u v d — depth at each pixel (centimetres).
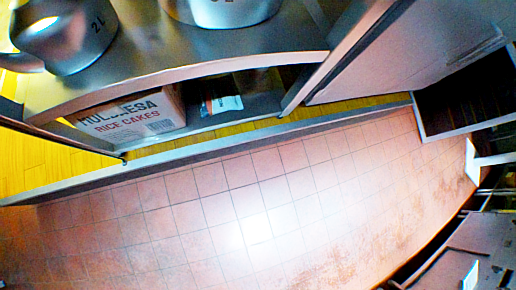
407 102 87.8
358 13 21.2
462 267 67.1
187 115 53.1
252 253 82.0
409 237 102.1
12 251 49.2
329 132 102.3
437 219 111.3
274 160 92.7
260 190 88.6
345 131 104.8
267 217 86.7
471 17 20.4
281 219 87.9
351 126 106.5
